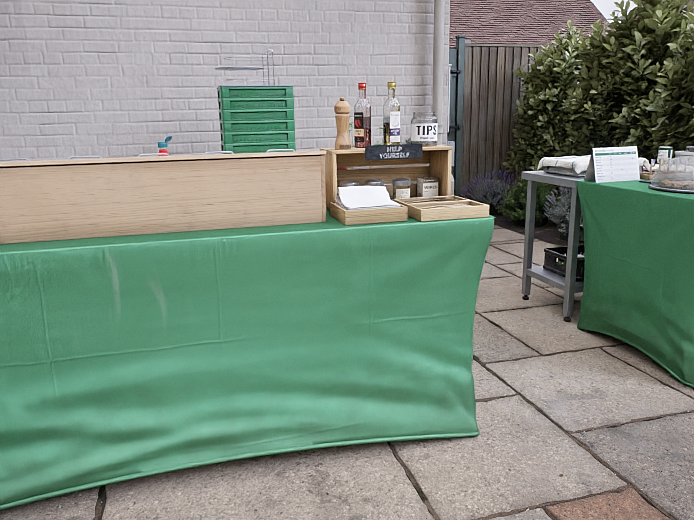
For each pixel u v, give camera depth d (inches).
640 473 68.65
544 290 139.59
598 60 199.81
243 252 64.71
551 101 229.07
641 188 95.84
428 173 86.50
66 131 153.36
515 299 133.36
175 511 63.65
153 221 65.80
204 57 158.23
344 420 71.17
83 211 63.59
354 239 67.86
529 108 239.46
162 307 63.99
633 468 69.63
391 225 68.74
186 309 64.77
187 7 154.33
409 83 175.07
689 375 89.09
